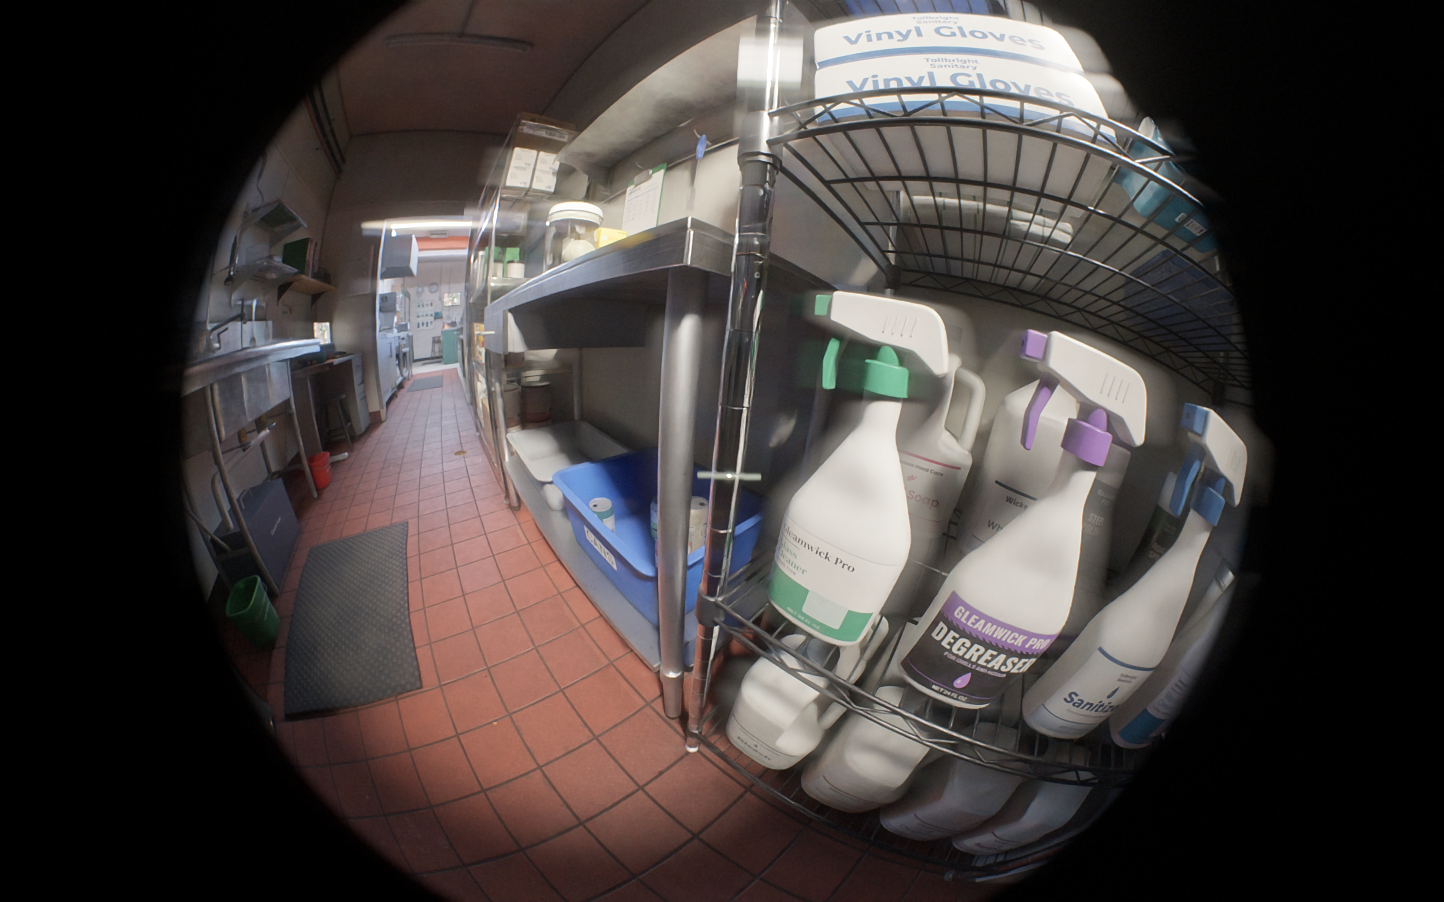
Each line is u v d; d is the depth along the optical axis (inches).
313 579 16.34
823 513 8.21
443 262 244.86
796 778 15.58
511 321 24.64
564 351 59.39
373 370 70.55
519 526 44.73
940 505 13.54
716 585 10.37
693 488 33.19
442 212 69.98
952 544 18.94
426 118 37.51
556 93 54.31
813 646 12.87
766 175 6.11
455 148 58.83
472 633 24.30
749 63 14.98
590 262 11.65
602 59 35.83
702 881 6.17
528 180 33.20
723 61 14.93
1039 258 7.63
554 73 43.46
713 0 15.16
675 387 11.03
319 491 32.80
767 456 29.79
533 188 34.59
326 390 48.08
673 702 19.30
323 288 38.25
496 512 46.82
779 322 26.00
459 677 18.65
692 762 17.16
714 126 24.51
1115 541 8.96
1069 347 3.56
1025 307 12.18
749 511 28.43
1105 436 3.12
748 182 6.23
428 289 243.22
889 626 23.29
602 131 26.97
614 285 19.89
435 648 20.32
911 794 7.56
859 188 17.98
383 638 17.32
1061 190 3.19
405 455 58.72
